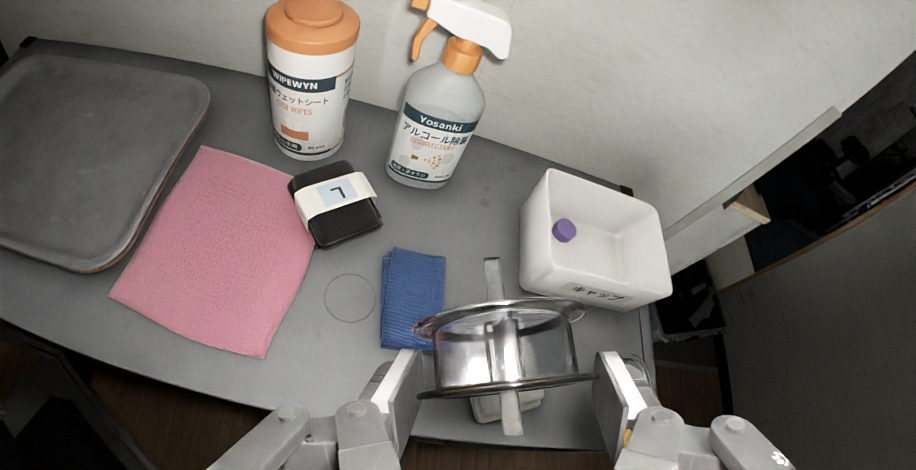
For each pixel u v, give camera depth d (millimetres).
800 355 1262
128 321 280
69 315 259
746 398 1462
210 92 418
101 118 342
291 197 388
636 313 472
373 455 72
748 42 338
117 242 296
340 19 299
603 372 117
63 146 310
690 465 77
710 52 362
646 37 365
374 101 492
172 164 338
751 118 427
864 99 3397
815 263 1289
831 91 355
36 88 321
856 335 1039
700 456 75
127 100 364
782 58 341
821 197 3456
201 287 317
